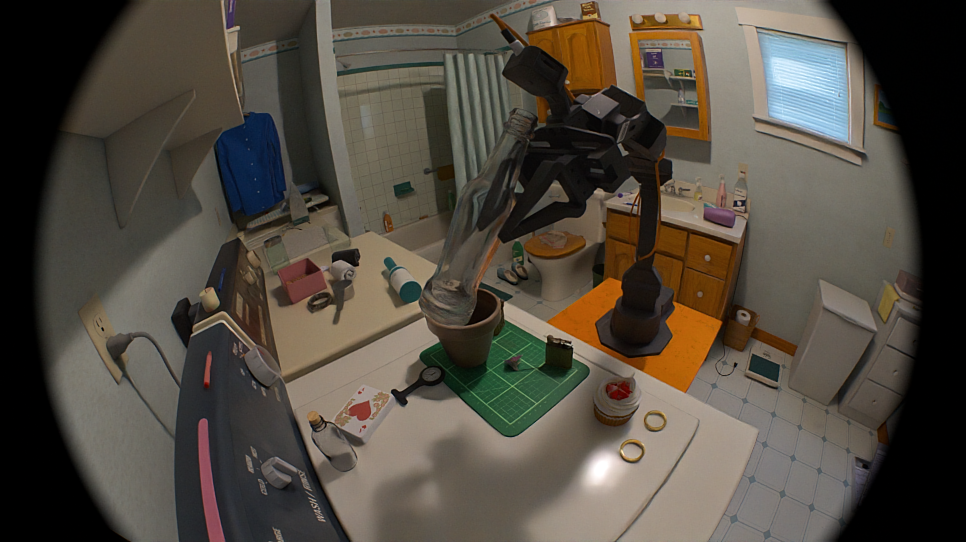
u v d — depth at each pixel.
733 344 1.519
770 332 1.426
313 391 0.506
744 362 1.405
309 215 1.915
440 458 0.358
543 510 0.277
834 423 0.695
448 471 0.340
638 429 0.349
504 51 2.306
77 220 0.137
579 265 2.272
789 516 0.486
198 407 0.239
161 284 0.444
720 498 0.229
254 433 0.280
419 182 3.041
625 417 0.345
